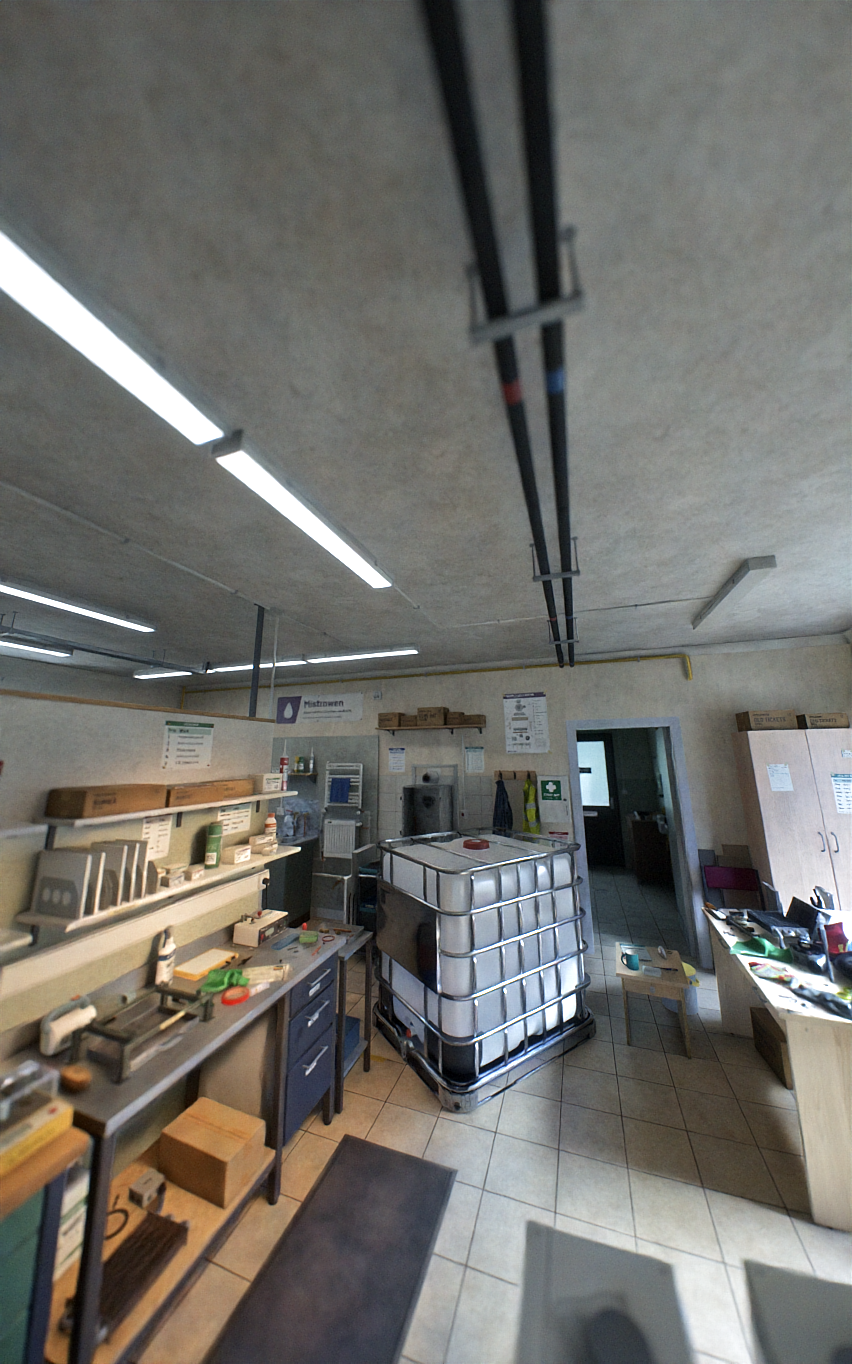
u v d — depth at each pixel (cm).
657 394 120.2
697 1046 260.5
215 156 70.8
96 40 58.2
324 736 527.5
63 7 55.3
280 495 154.8
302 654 429.1
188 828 211.6
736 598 262.5
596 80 62.6
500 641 387.5
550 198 63.8
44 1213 100.4
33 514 177.2
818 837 318.3
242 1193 155.6
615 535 199.3
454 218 79.8
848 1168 157.5
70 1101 119.2
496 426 132.2
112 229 80.6
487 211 65.7
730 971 277.7
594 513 180.8
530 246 84.4
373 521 186.1
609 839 690.7
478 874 253.8
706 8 55.8
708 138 68.6
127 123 66.6
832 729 329.5
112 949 168.8
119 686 540.3
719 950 282.1
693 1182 176.1
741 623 338.0
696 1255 149.4
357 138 68.9
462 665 483.8
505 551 214.7
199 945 208.9
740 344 104.9
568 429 133.5
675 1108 214.6
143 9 55.7
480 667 479.8
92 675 508.2
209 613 304.4
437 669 495.8
